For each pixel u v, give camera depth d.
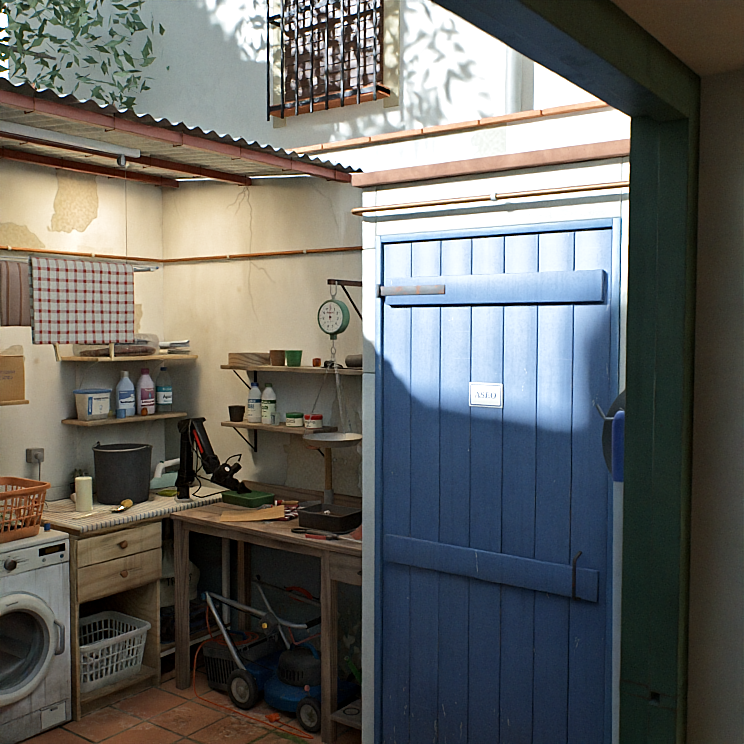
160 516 4.085
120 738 3.643
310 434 3.902
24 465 4.180
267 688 3.893
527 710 2.491
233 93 5.974
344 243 4.068
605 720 2.341
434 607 2.666
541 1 0.661
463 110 4.909
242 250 4.464
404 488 2.716
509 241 2.465
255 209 4.398
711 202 1.031
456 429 2.594
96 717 3.839
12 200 4.084
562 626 2.415
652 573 1.027
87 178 4.413
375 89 5.087
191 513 4.090
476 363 2.544
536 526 2.450
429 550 2.649
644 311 1.033
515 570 2.477
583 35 0.728
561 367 2.386
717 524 1.042
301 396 4.265
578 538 2.377
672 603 1.015
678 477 1.005
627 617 1.061
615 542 1.219
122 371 4.511
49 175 4.239
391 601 2.763
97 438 4.516
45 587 3.654
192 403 4.735
